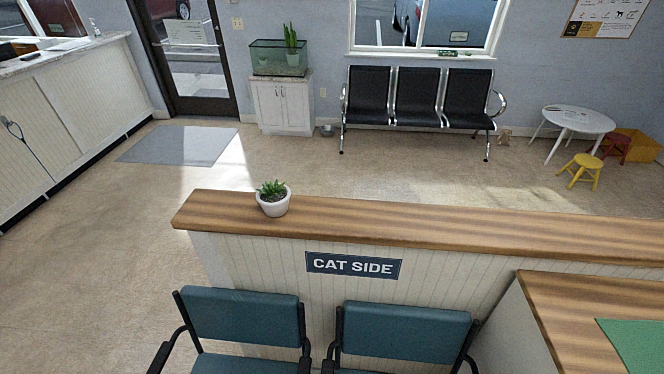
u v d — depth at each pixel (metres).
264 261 0.955
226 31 3.154
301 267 0.956
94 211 2.529
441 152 3.274
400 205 0.857
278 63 3.173
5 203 2.287
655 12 2.682
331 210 0.840
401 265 0.897
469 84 3.081
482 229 0.784
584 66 3.019
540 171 2.995
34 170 2.477
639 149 3.028
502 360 0.897
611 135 3.044
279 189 0.806
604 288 0.779
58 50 2.592
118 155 3.217
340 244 0.863
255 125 3.770
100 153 3.154
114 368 1.581
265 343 1.128
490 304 0.980
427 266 0.887
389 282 0.959
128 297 1.904
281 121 3.358
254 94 3.185
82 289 1.948
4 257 2.150
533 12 2.774
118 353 1.640
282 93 3.145
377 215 0.825
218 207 0.849
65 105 2.701
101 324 1.767
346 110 3.168
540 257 0.746
